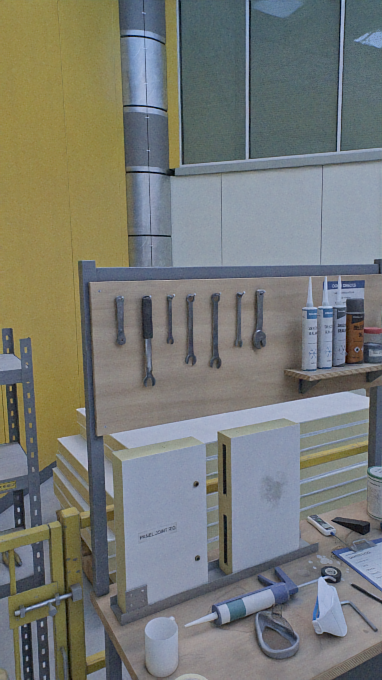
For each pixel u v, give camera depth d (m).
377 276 1.887
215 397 1.588
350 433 3.444
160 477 1.376
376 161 5.568
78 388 4.956
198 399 1.558
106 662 1.519
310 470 3.269
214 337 1.549
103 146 5.395
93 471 1.433
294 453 1.610
